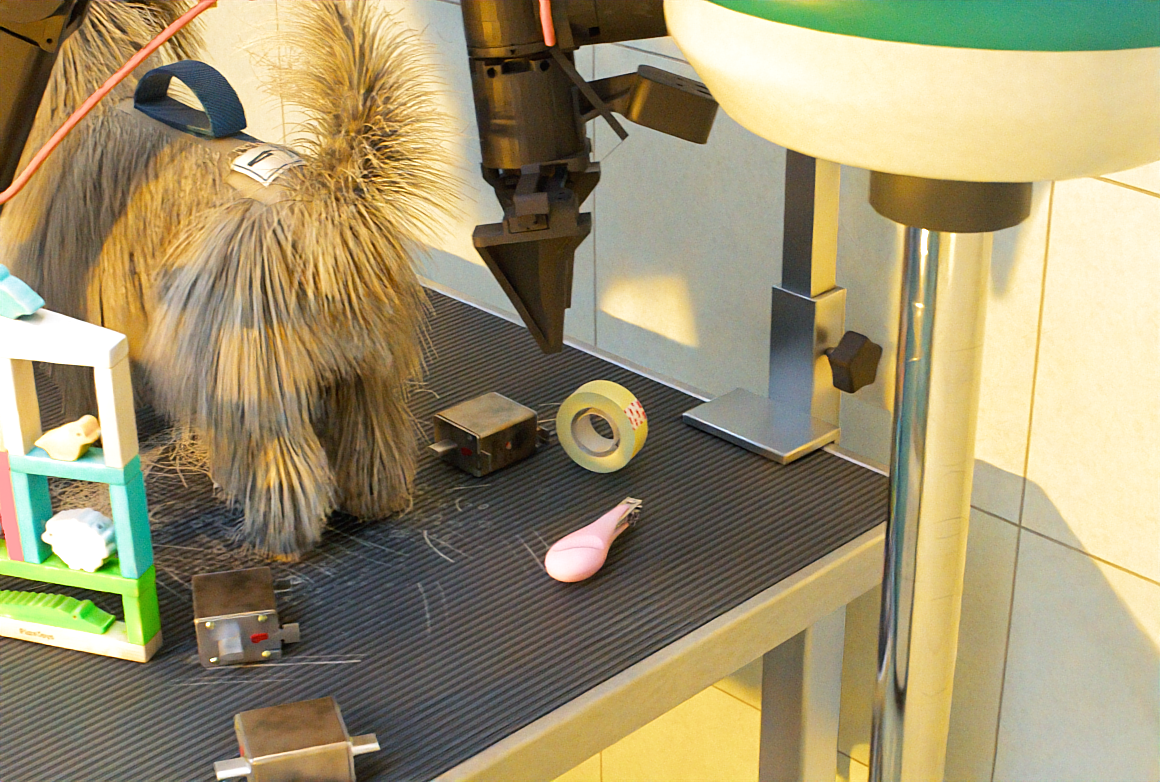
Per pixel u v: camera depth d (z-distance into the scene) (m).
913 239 0.702
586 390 1.216
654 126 1.021
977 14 0.565
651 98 1.015
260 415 1.088
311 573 1.122
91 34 1.170
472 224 1.574
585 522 1.182
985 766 1.389
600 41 1.014
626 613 1.091
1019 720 1.351
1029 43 0.569
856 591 1.171
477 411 1.244
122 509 0.990
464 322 1.445
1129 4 0.569
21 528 1.012
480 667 1.040
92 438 0.978
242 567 1.126
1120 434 1.208
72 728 0.979
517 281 1.024
